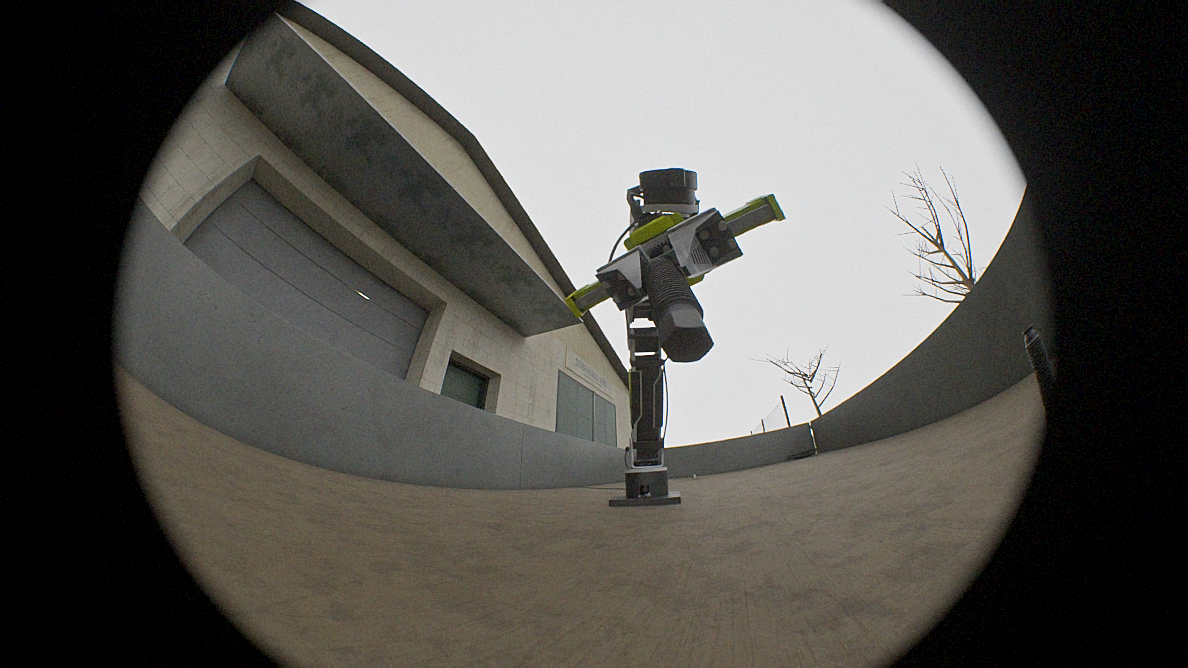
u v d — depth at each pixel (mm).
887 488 120
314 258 1804
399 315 2770
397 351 2664
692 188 224
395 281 2642
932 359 361
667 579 100
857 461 362
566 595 87
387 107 2158
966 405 201
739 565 99
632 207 269
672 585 91
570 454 1209
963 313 218
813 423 1444
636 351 516
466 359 3221
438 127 3198
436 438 620
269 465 163
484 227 2438
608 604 77
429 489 475
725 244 148
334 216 1731
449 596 68
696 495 511
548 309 3725
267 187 1115
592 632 53
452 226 2388
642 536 208
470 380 3538
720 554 126
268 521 55
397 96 2281
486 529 217
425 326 3044
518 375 4014
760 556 103
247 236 1057
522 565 127
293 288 1592
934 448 138
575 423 5210
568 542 194
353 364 467
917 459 145
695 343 81
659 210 217
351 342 2149
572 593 89
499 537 192
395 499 274
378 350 2436
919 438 257
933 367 357
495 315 3846
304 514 95
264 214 1190
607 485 1295
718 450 1765
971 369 194
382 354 2473
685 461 1836
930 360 371
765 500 287
